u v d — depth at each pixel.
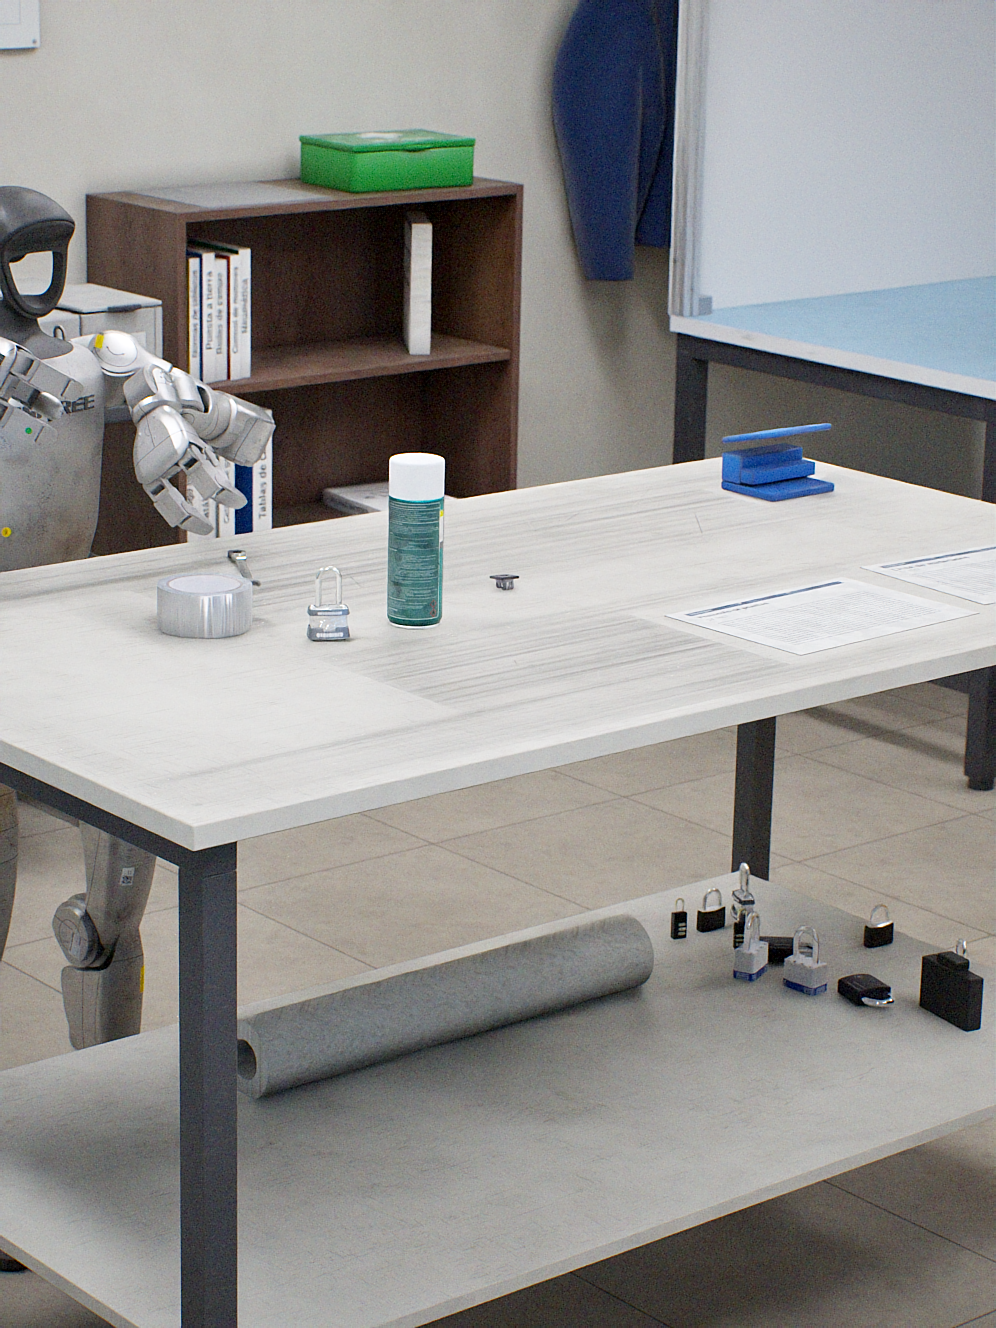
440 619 3.556
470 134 6.426
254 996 4.908
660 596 3.706
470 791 5.913
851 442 7.340
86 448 3.899
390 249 6.340
